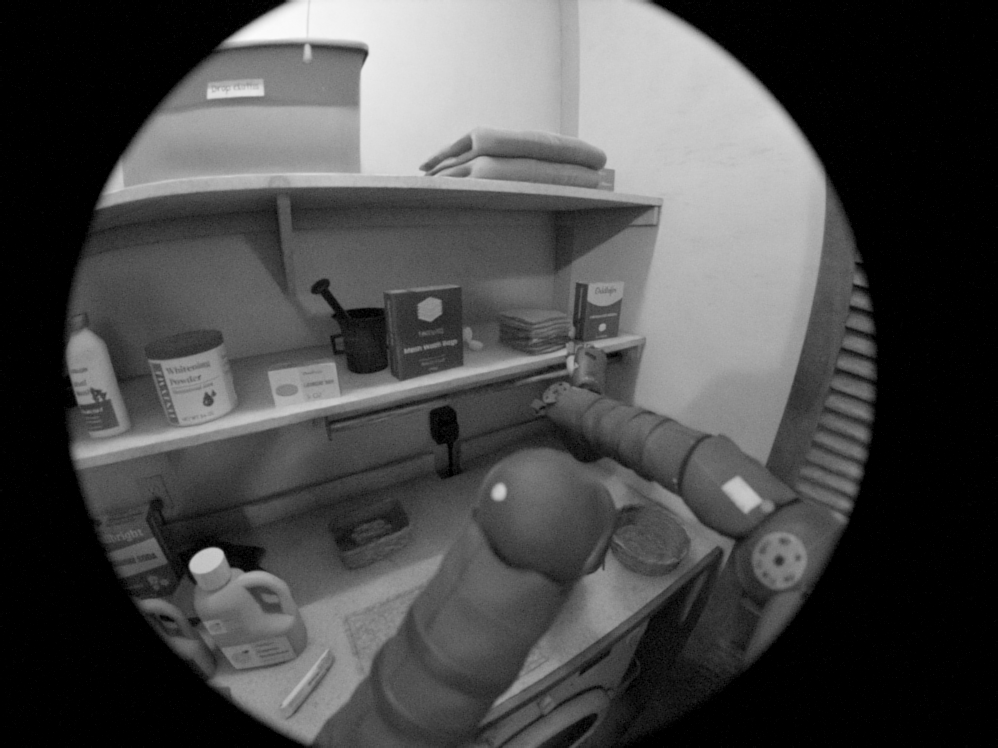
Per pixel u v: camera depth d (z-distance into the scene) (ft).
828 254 1.302
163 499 2.771
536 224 3.685
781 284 2.105
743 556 0.839
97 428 1.544
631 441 1.305
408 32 2.591
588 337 3.015
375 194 2.018
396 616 2.334
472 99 3.027
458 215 3.254
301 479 3.373
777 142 1.885
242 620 1.768
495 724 1.931
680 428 1.201
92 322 2.174
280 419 1.849
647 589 2.472
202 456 2.862
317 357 2.756
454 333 2.395
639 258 3.062
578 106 3.256
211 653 1.883
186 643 1.689
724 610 2.017
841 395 1.394
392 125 2.797
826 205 1.247
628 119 2.828
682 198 2.594
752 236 2.207
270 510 3.141
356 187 1.698
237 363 2.660
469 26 2.785
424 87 2.808
